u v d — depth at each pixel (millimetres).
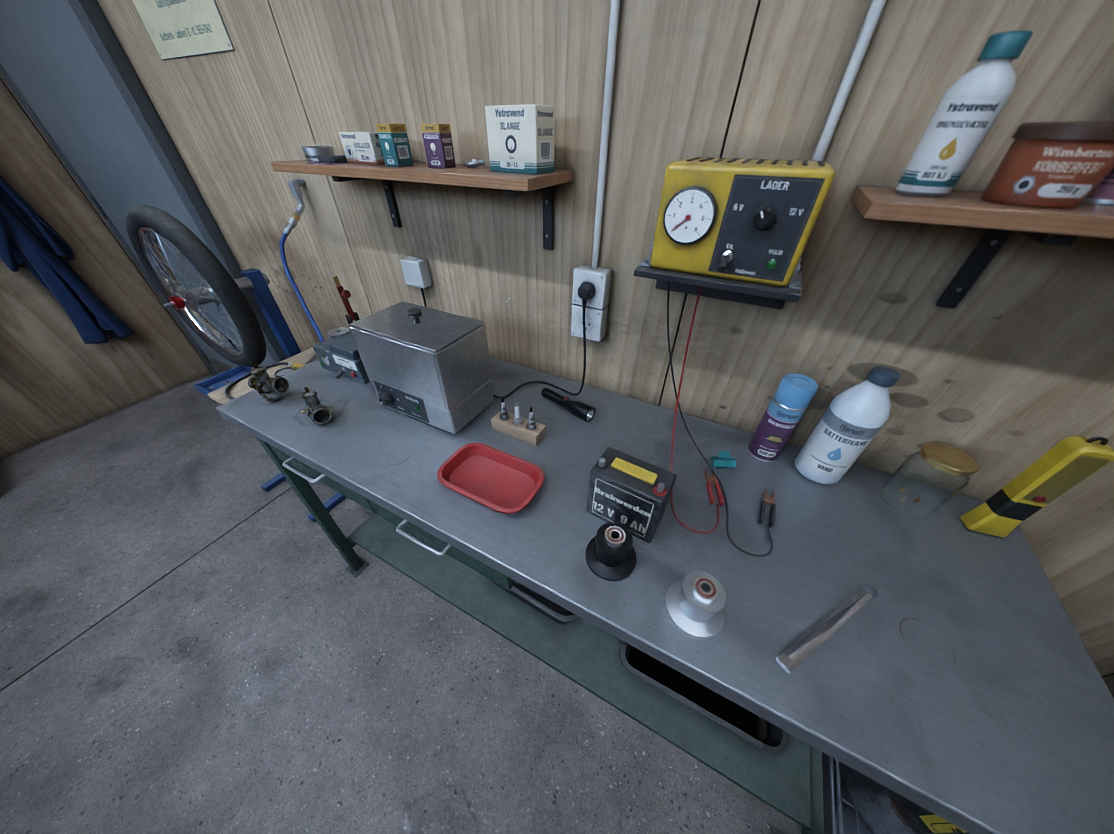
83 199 2043
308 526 1728
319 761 1088
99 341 2154
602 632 1185
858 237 608
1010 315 575
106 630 1368
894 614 563
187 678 1250
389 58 808
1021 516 628
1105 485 637
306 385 1056
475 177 674
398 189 997
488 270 1008
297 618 1404
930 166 453
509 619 1215
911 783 417
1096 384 573
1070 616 791
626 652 1091
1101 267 506
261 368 936
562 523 690
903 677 498
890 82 502
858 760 436
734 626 548
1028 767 428
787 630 544
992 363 617
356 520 1755
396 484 764
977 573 615
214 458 2080
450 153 784
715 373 863
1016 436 658
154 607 1434
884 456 787
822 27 503
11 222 1780
